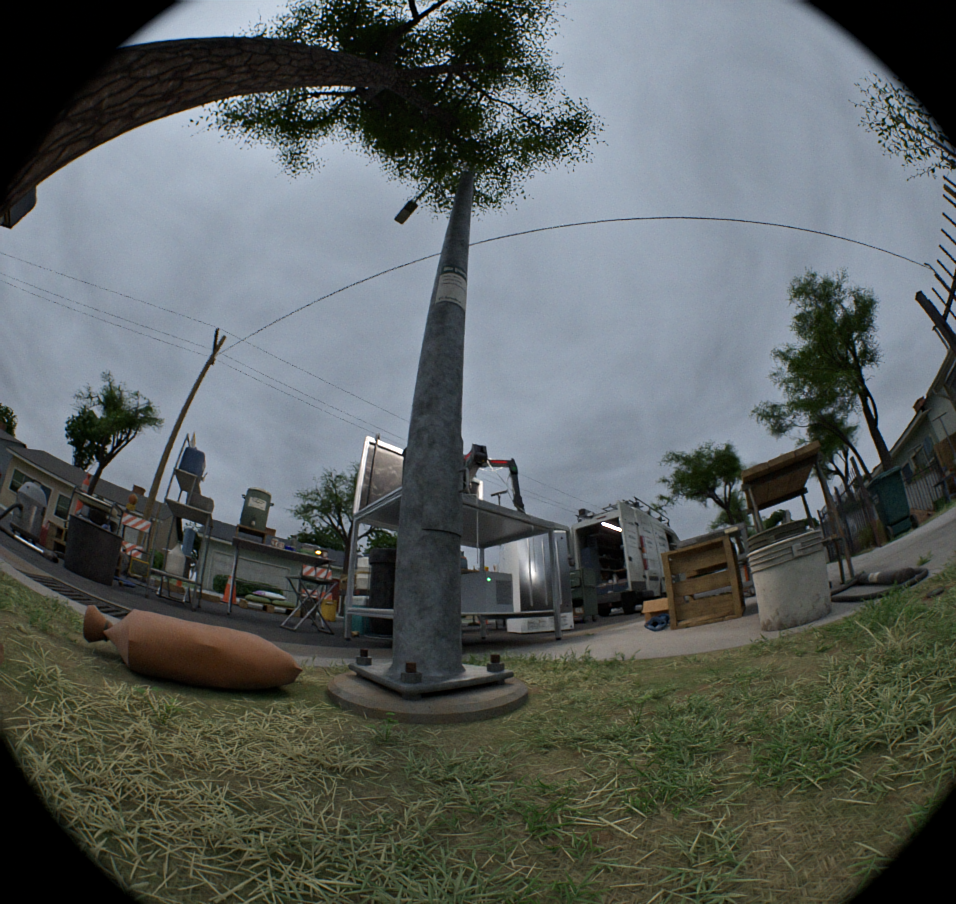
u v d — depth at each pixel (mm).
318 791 172
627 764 241
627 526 6474
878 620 272
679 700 401
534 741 354
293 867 61
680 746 229
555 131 1717
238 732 236
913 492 3024
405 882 70
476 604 2117
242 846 58
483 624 2648
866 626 285
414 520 760
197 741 166
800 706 190
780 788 94
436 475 810
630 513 6870
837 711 143
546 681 772
